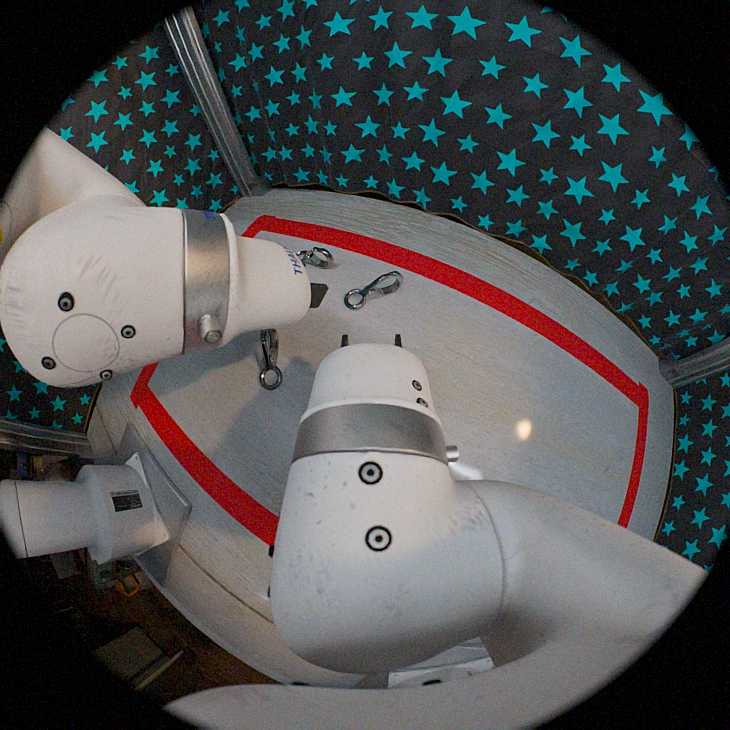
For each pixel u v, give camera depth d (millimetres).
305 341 232
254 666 88
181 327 68
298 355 227
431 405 111
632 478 140
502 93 90
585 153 96
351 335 231
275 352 220
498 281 247
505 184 191
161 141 146
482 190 221
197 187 275
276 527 169
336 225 295
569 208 170
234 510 174
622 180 81
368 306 241
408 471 66
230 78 119
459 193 252
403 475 64
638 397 176
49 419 121
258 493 181
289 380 218
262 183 334
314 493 62
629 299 187
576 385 195
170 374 230
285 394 214
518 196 200
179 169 215
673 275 99
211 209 338
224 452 196
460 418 196
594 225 153
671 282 109
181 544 155
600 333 215
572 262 223
